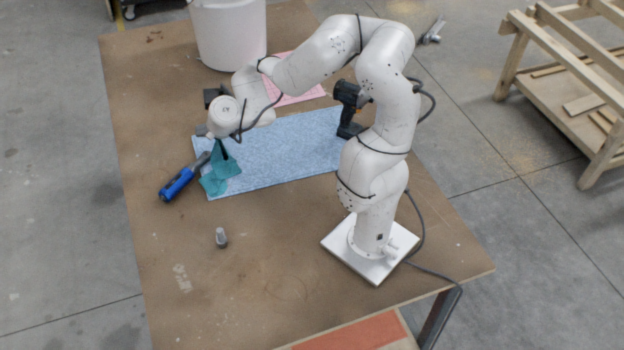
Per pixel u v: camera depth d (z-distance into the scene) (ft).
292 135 5.301
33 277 7.050
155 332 3.834
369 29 3.160
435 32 11.478
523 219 7.935
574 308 6.909
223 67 5.962
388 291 4.115
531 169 8.669
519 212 8.028
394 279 4.191
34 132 9.021
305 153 5.128
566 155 8.920
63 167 8.465
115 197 8.055
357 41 3.231
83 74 10.184
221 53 5.801
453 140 9.109
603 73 9.621
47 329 6.540
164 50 6.311
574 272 7.298
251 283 4.137
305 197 4.761
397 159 3.327
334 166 5.016
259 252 4.340
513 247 7.574
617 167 8.750
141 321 6.654
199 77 5.955
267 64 3.423
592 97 9.018
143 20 11.582
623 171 8.688
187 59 6.191
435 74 10.424
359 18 3.168
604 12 8.688
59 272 7.115
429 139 9.112
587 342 6.578
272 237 4.448
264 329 3.872
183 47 6.362
